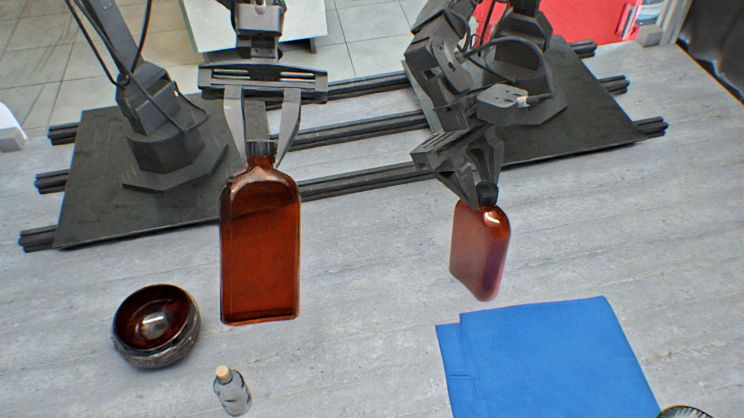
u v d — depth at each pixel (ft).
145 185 3.375
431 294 2.944
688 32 4.333
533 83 3.543
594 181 3.436
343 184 3.381
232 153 3.579
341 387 2.624
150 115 3.269
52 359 2.792
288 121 2.141
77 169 3.542
